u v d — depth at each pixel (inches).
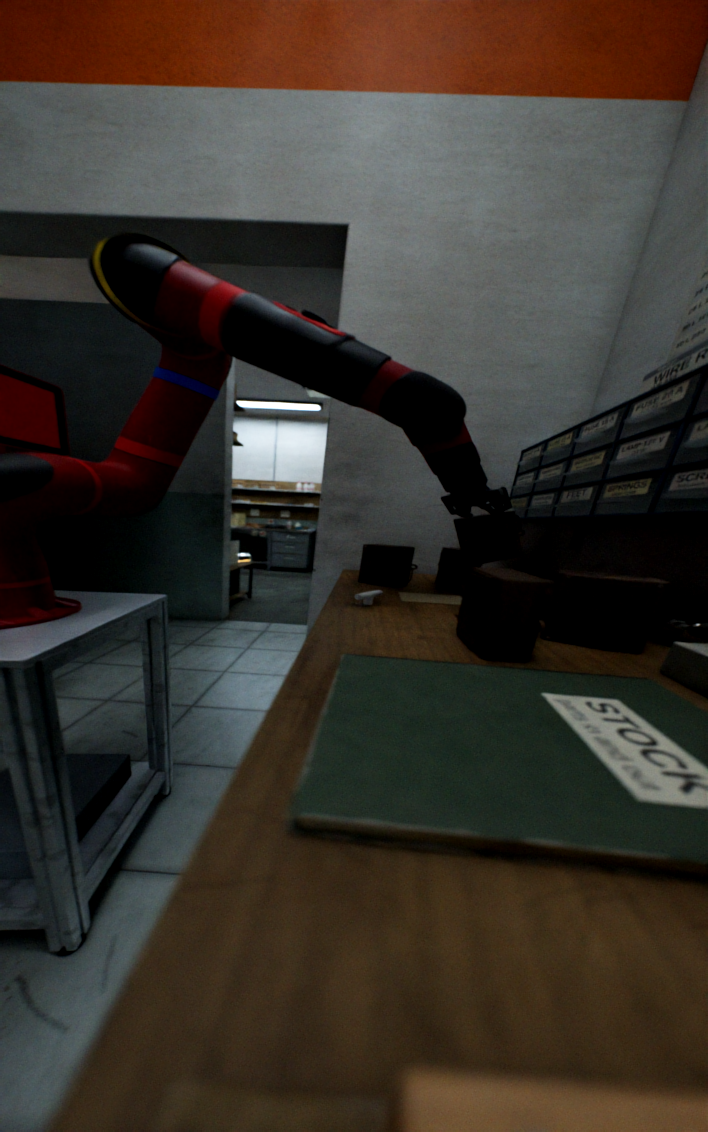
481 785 6.82
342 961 4.36
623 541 28.44
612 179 30.07
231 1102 3.08
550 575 38.60
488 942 4.65
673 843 5.76
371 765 7.21
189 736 46.08
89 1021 20.02
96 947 23.41
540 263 32.03
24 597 21.35
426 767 7.24
